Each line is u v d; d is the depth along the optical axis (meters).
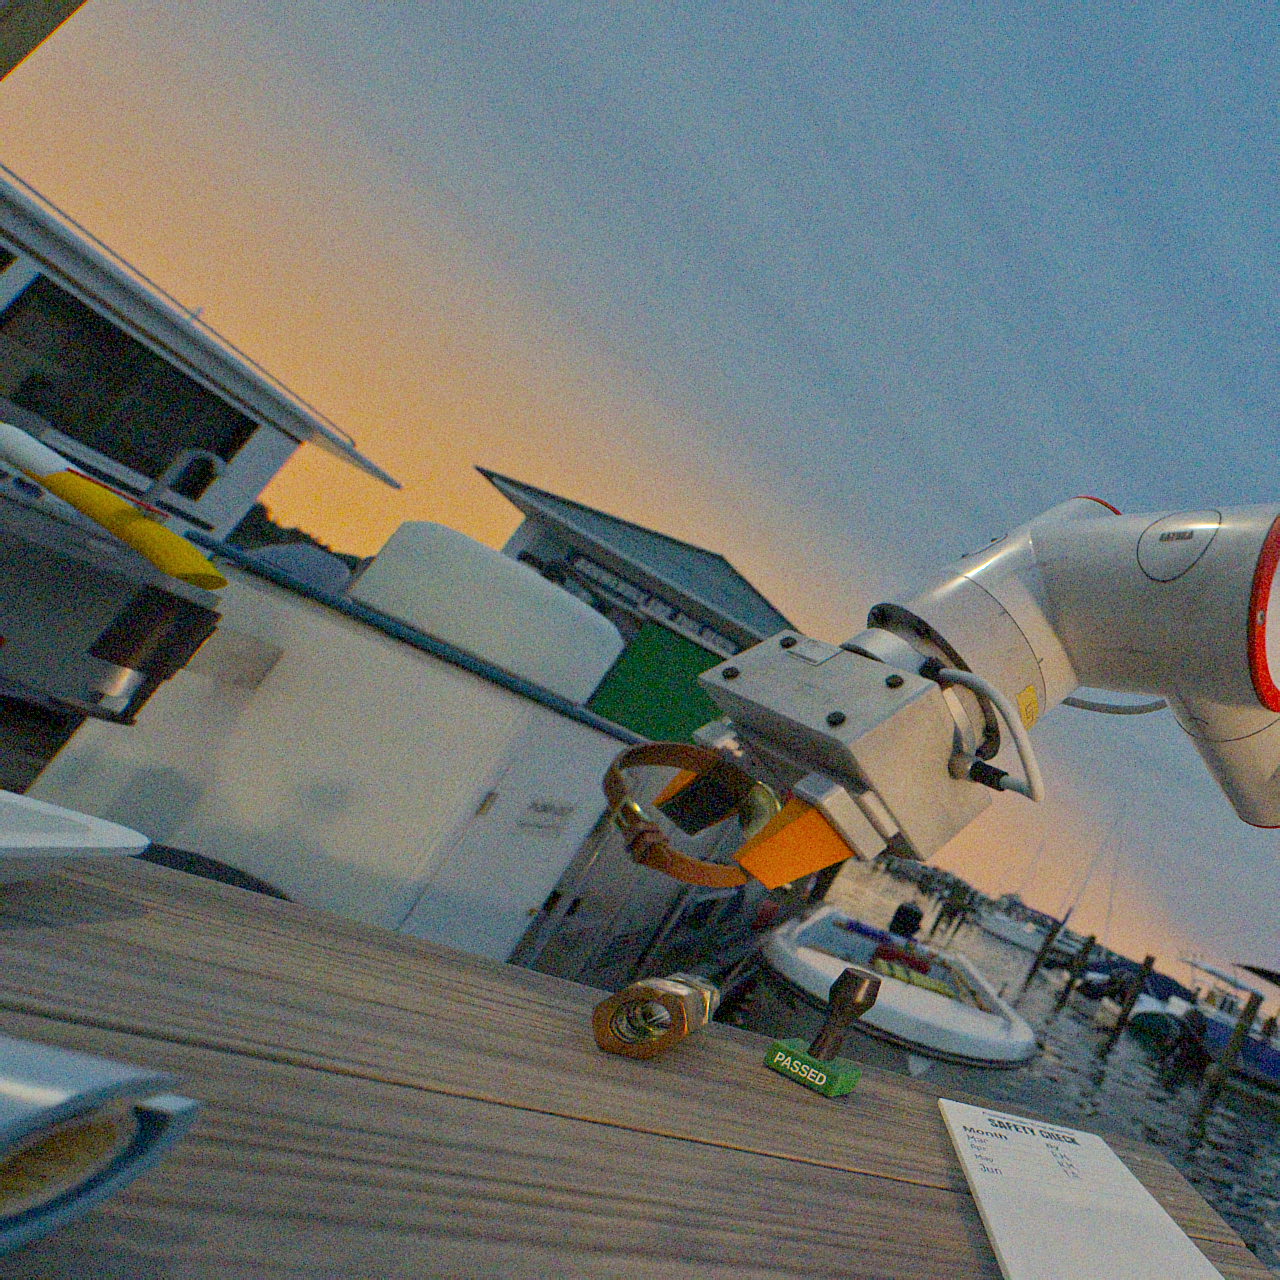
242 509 3.336
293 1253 0.124
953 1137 0.329
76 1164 0.110
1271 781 0.309
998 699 0.204
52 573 2.267
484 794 1.038
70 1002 0.160
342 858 0.947
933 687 0.200
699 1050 0.299
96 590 2.317
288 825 0.917
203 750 0.872
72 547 2.006
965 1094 0.417
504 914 1.279
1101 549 0.232
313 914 0.261
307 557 4.719
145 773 0.849
